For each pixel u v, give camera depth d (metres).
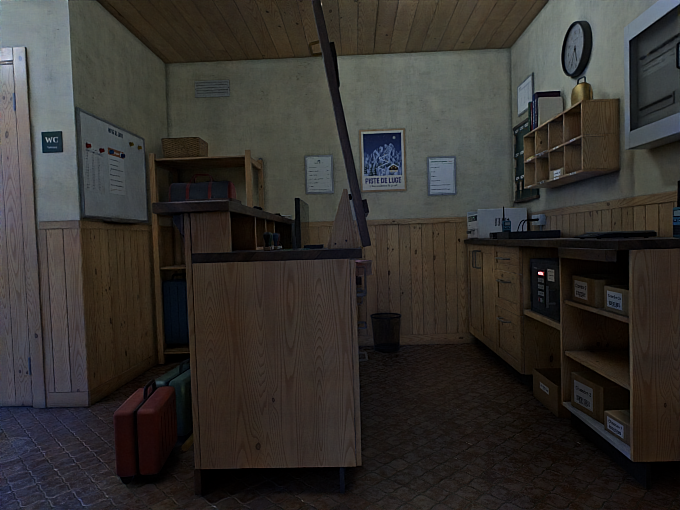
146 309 3.579
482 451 2.050
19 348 2.798
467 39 3.793
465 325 4.102
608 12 2.468
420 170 4.065
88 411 2.708
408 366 3.435
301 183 4.101
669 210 2.032
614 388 1.997
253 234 2.166
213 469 1.913
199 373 1.746
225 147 4.109
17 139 2.751
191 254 1.732
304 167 4.095
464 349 3.891
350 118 4.066
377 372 3.307
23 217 2.748
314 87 4.065
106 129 3.061
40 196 2.755
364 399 2.760
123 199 3.258
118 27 3.287
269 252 1.720
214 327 1.737
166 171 4.050
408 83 4.039
